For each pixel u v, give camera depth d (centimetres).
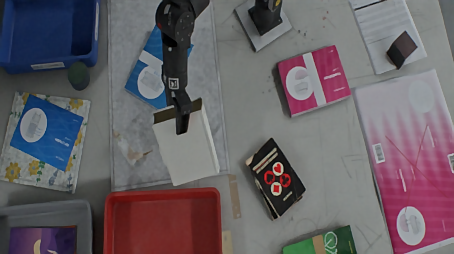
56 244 118.5
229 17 139.8
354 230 120.4
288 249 116.1
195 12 89.3
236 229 120.7
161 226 120.6
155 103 129.2
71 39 137.5
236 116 130.2
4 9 133.9
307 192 123.6
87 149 127.4
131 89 130.5
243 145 127.6
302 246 116.3
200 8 90.0
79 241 119.3
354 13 140.3
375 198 122.9
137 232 120.1
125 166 125.6
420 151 126.7
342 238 116.8
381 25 139.1
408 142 127.5
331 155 126.6
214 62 135.0
